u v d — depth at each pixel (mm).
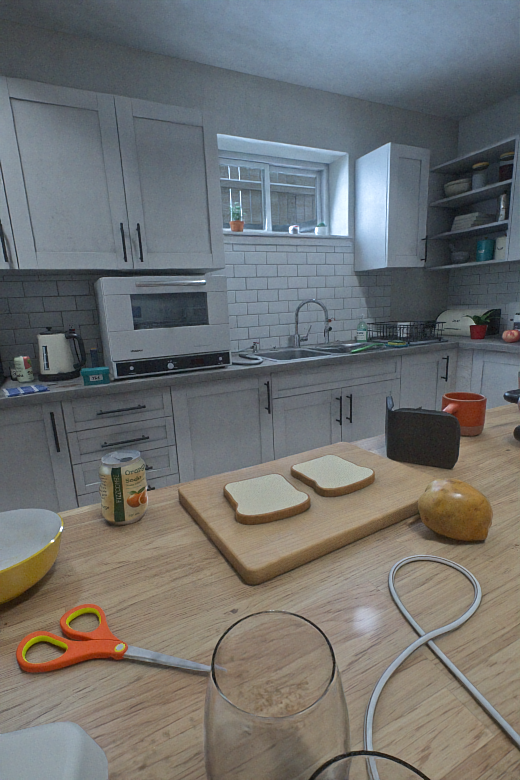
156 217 1880
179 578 458
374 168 2514
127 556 503
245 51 2052
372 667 337
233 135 2280
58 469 1656
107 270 1899
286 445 2158
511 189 2424
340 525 510
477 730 285
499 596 408
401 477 637
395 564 456
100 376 1668
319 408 2211
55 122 1638
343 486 588
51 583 459
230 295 2448
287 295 2624
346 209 2728
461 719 292
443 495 492
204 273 2352
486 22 1917
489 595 410
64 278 2034
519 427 788
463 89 2538
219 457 1990
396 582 435
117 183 1773
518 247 2436
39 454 1620
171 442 1854
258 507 539
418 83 2441
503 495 610
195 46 1994
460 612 390
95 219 1769
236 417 1990
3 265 1644
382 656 347
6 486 1588
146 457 1814
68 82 1893
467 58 2204
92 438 1700
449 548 489
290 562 458
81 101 1658
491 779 256
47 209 1682
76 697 323
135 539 539
